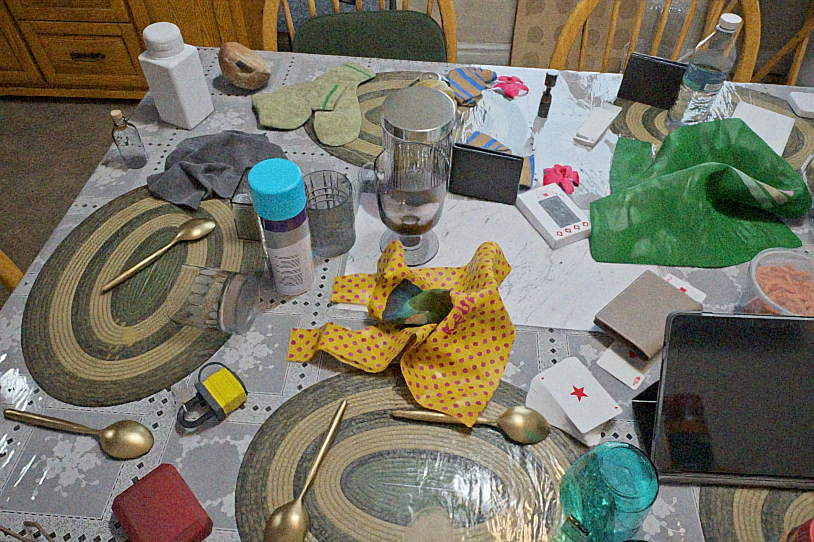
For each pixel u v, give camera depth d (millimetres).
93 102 2381
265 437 676
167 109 1030
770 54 2534
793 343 615
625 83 1105
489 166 892
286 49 2569
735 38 1242
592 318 794
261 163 693
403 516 622
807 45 2420
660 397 635
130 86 2281
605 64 1285
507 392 718
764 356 618
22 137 2229
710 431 634
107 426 672
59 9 2027
